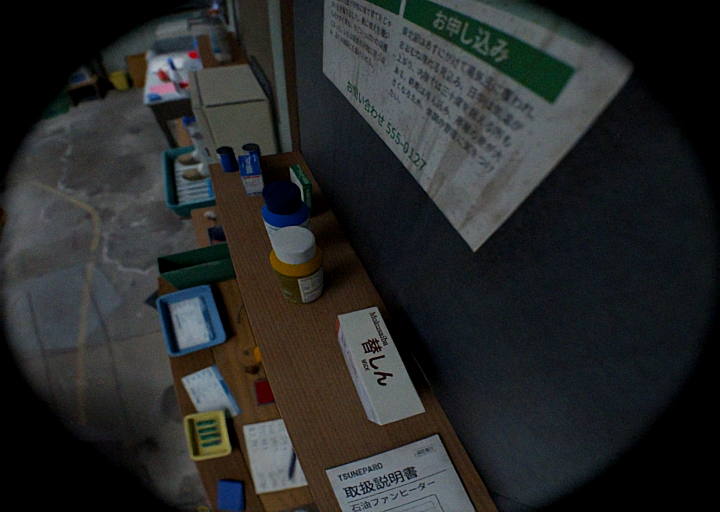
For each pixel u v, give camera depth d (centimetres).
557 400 19.9
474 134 18.6
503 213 18.9
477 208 21.0
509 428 26.9
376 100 28.5
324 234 56.7
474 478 35.7
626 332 13.9
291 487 70.9
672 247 10.9
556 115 13.2
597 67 10.4
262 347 43.9
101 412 136.2
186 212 174.5
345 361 43.7
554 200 15.6
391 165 31.6
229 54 98.8
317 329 46.1
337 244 55.6
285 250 33.0
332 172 52.6
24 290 168.4
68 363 147.9
